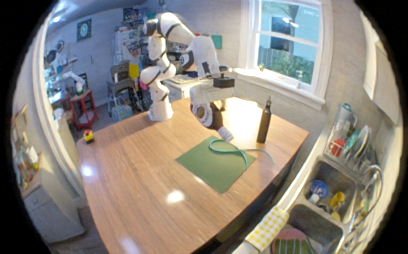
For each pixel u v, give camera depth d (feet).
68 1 2.126
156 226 1.778
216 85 1.870
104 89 11.502
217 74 2.035
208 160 2.813
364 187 1.924
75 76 7.559
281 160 2.812
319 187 2.820
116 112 9.265
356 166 2.388
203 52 1.894
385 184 1.052
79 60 8.697
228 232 3.719
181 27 2.256
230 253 3.787
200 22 6.428
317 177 2.962
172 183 2.390
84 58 8.960
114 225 1.675
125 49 9.124
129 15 9.398
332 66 3.359
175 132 3.492
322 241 1.759
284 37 4.286
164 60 3.220
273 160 2.818
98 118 9.768
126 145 3.080
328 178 2.735
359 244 0.803
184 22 7.154
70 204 3.575
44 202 2.026
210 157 2.876
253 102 6.208
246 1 4.348
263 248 1.527
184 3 6.527
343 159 2.622
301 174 2.519
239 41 5.503
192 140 3.277
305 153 5.162
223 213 1.988
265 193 4.745
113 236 1.532
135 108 10.712
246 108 4.507
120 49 8.870
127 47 9.148
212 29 6.147
